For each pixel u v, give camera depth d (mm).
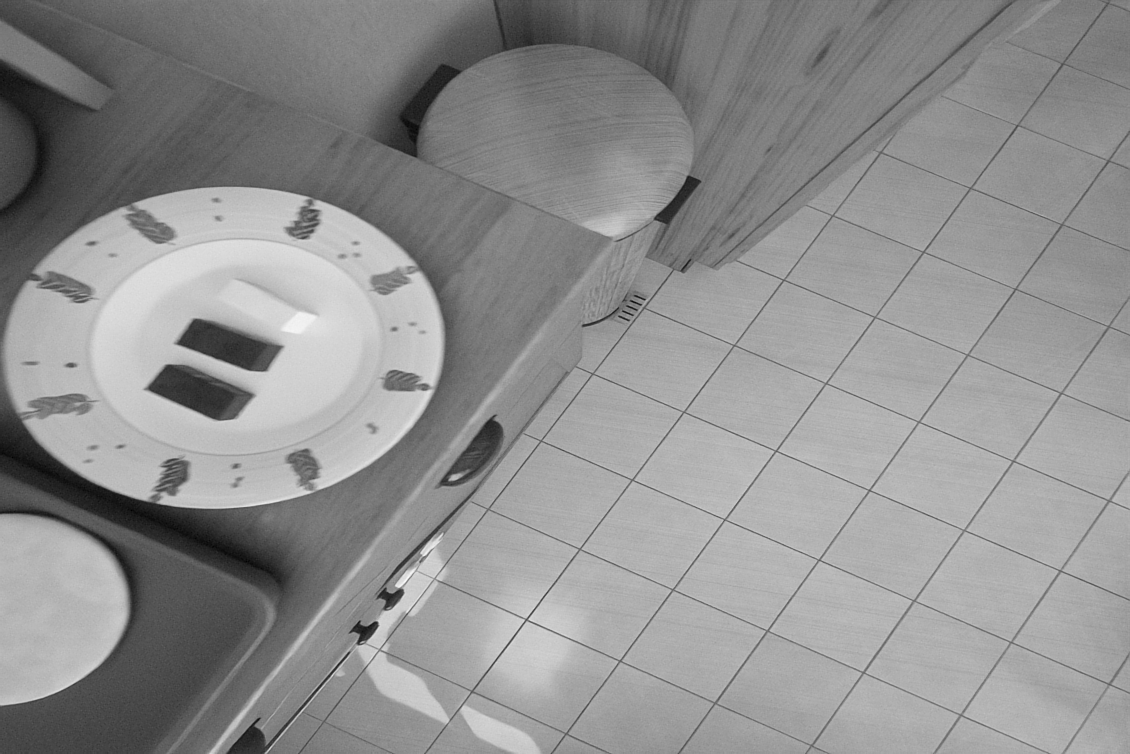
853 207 1040
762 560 988
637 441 1008
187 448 153
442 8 413
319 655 354
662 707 969
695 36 400
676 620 981
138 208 152
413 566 596
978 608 978
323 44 340
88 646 155
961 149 1047
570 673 975
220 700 161
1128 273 1025
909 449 1002
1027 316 1020
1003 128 1050
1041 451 1000
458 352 168
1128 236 1031
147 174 174
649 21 405
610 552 992
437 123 390
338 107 388
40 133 175
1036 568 984
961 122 1051
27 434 168
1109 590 979
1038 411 1006
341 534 164
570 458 1006
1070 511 991
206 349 152
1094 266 1026
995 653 972
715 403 1012
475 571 991
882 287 1027
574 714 970
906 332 1019
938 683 969
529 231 171
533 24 467
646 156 382
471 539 996
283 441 154
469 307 170
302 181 173
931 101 387
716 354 1019
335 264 156
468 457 262
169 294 163
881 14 319
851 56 359
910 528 991
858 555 988
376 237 150
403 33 395
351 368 160
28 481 152
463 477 268
